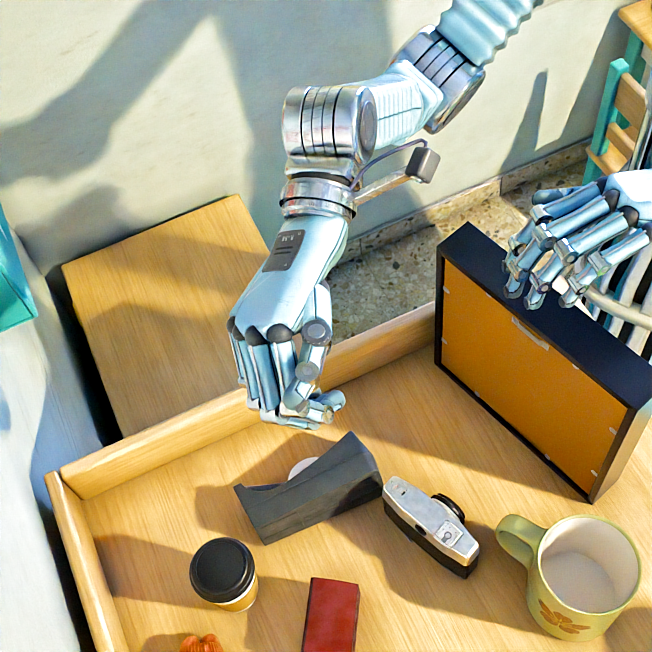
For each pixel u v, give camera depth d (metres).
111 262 1.815
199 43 1.574
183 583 1.002
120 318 1.745
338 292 2.247
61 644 0.861
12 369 1.179
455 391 1.092
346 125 0.739
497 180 2.295
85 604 0.924
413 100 0.921
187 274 1.785
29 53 1.446
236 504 1.043
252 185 1.926
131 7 1.459
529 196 2.347
